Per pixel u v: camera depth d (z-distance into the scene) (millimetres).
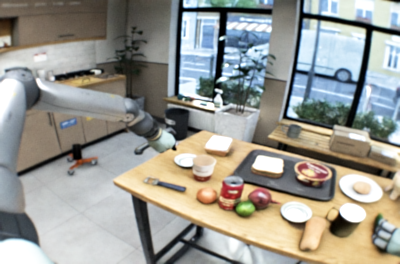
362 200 726
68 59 2688
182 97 3277
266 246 587
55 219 1620
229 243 1570
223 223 669
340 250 538
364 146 1951
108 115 564
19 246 111
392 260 468
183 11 2869
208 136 1235
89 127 2667
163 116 3564
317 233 565
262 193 707
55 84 453
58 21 2138
